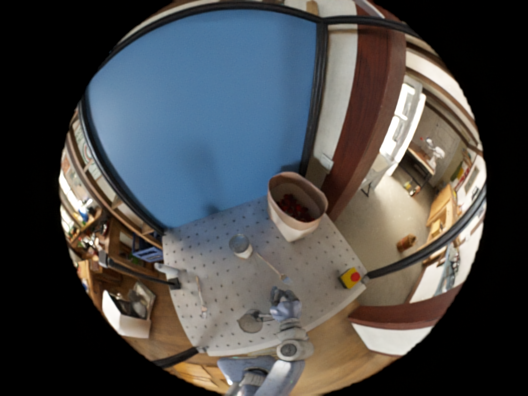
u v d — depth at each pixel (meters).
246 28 0.156
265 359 0.227
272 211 0.550
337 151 0.553
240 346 0.227
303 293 0.400
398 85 0.222
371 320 0.454
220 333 0.260
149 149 0.280
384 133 0.403
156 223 0.473
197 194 0.502
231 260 0.488
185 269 0.432
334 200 0.684
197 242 0.527
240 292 0.400
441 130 1.179
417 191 1.681
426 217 1.437
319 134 0.619
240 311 0.344
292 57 0.273
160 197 0.411
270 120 0.426
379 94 0.257
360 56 0.218
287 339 0.167
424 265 0.834
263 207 0.670
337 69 0.338
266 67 0.279
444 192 1.085
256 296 0.393
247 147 0.465
